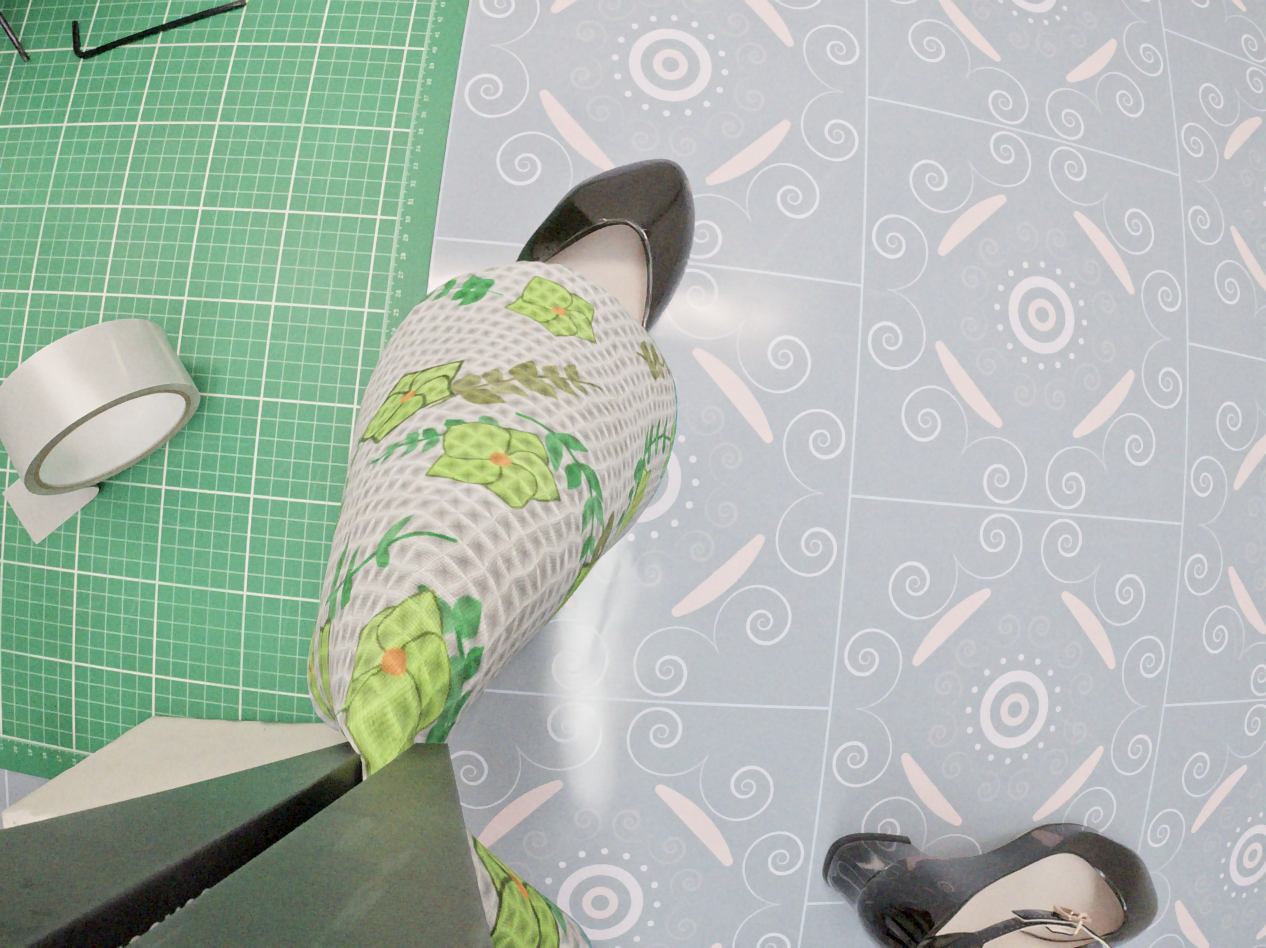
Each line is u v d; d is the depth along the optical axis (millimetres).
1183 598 430
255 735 350
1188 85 443
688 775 397
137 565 370
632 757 395
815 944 401
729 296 406
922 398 415
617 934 391
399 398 227
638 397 273
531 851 388
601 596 396
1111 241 431
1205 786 429
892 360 414
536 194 398
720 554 402
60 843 53
